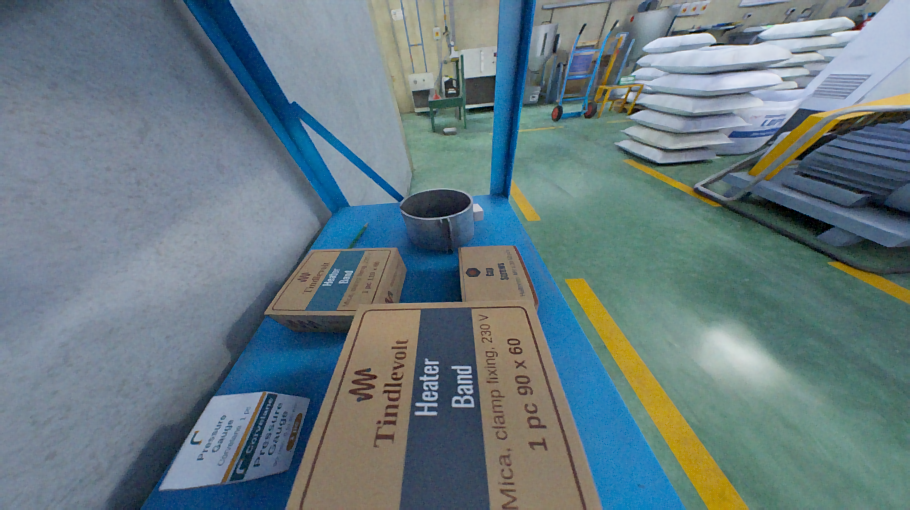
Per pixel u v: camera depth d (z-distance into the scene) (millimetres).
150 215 243
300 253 470
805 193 1170
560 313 297
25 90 178
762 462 555
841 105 1593
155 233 245
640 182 1705
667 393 679
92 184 206
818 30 2516
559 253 1188
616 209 1456
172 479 154
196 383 263
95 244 203
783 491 518
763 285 934
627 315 885
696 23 4232
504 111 423
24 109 177
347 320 264
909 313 796
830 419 604
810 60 2725
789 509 498
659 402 664
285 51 510
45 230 179
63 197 189
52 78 192
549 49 4016
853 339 748
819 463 545
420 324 165
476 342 151
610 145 2385
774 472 541
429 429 117
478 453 108
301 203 495
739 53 1369
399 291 341
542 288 331
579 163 2088
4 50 172
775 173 1264
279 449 195
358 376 140
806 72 2822
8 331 159
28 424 162
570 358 253
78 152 200
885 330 761
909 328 759
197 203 290
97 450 189
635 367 741
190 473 155
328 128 661
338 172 687
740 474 543
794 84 2925
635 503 169
